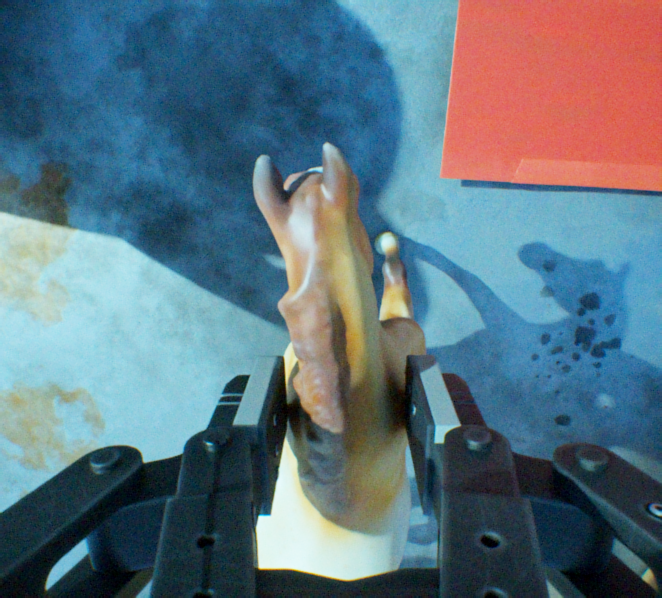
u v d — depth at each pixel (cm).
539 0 20.9
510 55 21.4
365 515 14.6
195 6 22.4
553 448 27.3
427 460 10.8
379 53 22.7
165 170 24.1
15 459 28.1
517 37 21.3
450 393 12.6
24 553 7.4
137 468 9.2
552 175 22.8
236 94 23.2
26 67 23.2
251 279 25.4
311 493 14.1
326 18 22.4
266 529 16.0
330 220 9.9
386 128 23.5
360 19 22.4
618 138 22.3
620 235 24.5
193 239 24.9
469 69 21.6
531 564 6.4
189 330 26.1
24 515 8.1
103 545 9.2
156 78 23.2
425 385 12.1
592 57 21.5
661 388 26.3
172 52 22.9
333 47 22.7
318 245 9.7
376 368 11.4
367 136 23.6
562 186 24.0
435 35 22.5
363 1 22.2
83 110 23.6
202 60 22.9
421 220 24.5
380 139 23.6
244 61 22.9
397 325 15.8
